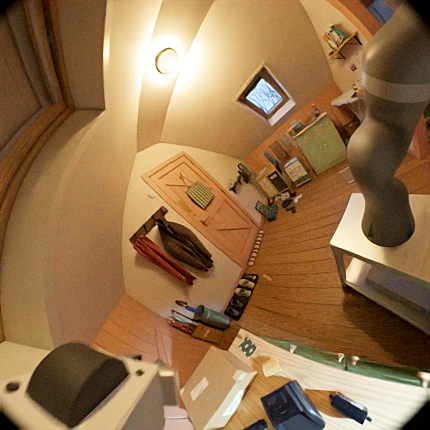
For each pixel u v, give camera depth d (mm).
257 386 115
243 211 2100
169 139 1758
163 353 383
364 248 219
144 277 1047
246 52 580
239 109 1413
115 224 850
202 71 804
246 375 145
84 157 302
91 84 183
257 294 1163
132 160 1298
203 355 545
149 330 561
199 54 599
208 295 1296
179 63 648
